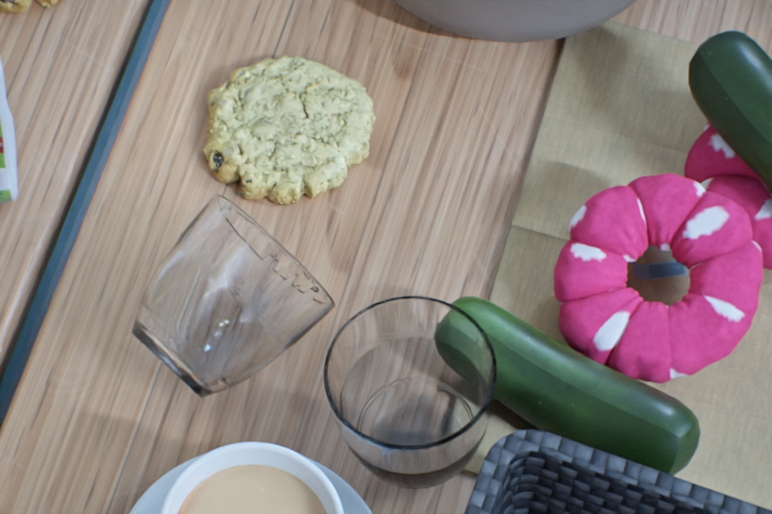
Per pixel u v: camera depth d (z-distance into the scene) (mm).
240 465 1076
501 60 1270
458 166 1237
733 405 1179
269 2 1276
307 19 1273
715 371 1187
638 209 1164
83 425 1152
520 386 1135
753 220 1190
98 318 1180
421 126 1247
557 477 1046
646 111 1256
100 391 1161
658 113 1256
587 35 1276
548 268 1207
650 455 1111
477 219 1223
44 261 1215
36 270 1202
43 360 1167
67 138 1232
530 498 1070
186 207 1213
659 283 1208
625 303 1156
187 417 1158
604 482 1036
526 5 1211
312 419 1163
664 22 1290
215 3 1273
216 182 1222
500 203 1228
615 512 1055
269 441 1156
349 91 1238
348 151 1222
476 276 1207
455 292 1202
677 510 1035
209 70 1253
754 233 1189
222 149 1216
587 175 1235
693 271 1159
